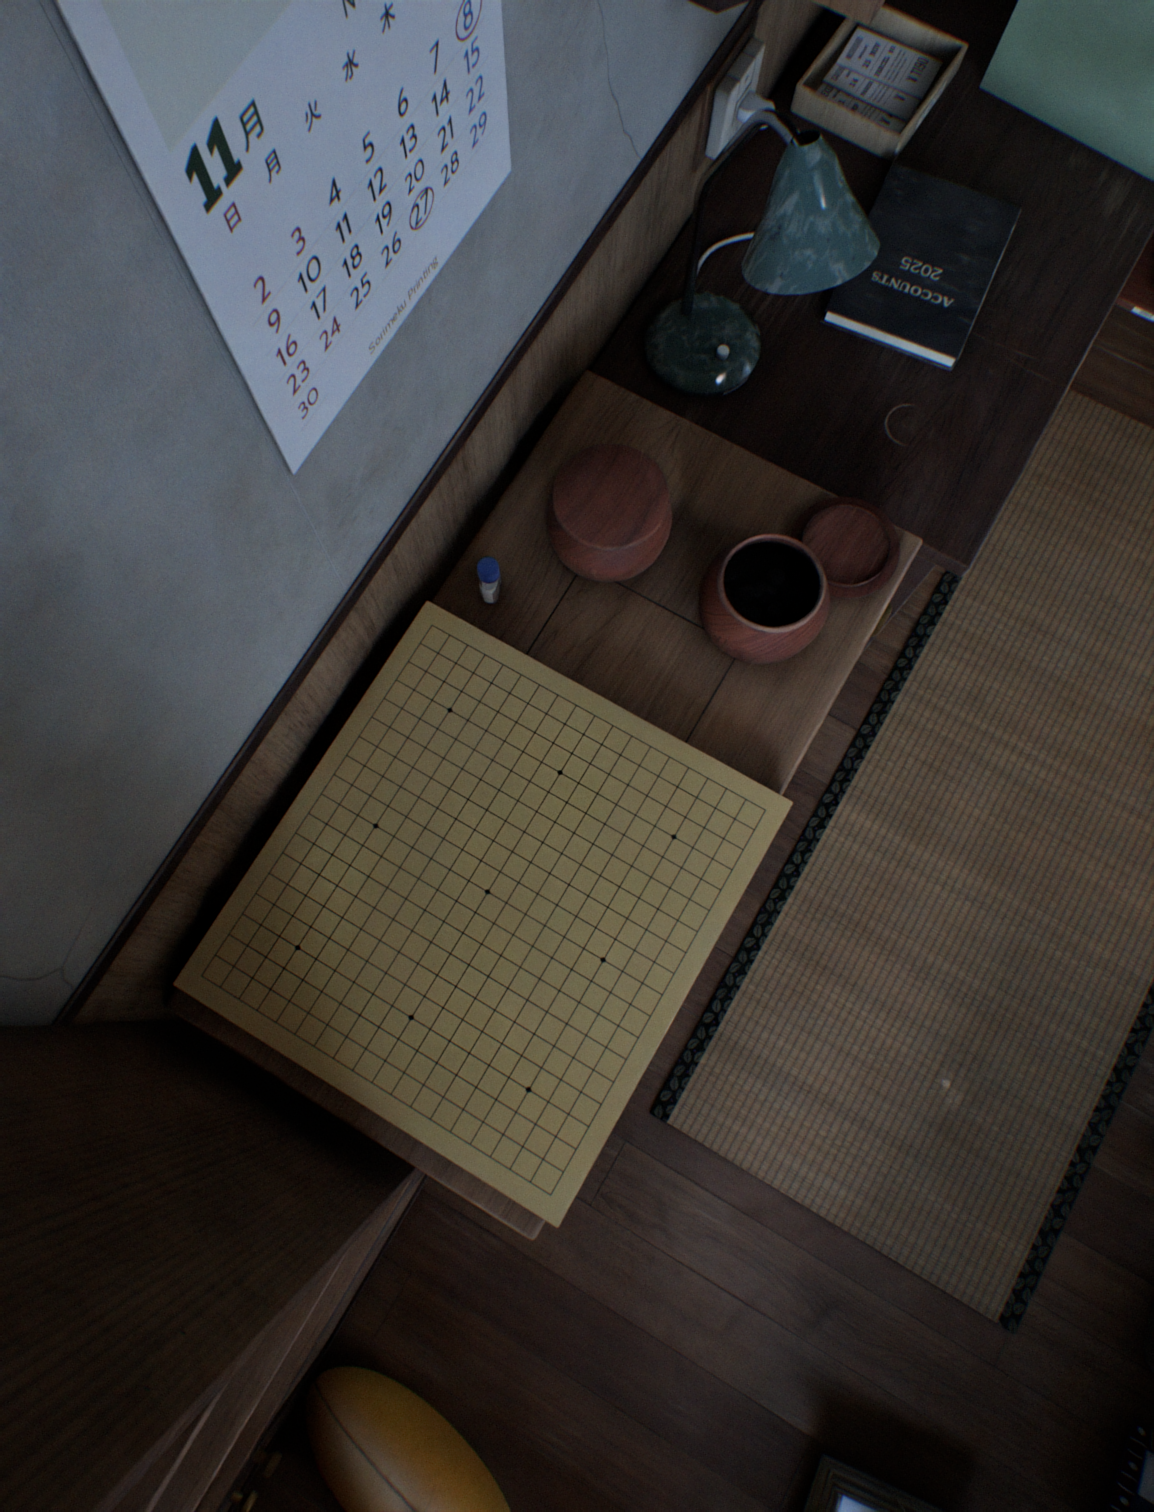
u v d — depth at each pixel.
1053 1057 1.649
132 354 0.499
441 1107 0.893
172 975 0.976
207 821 0.859
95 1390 0.381
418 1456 1.274
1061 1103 1.633
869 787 1.756
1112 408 1.920
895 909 1.708
